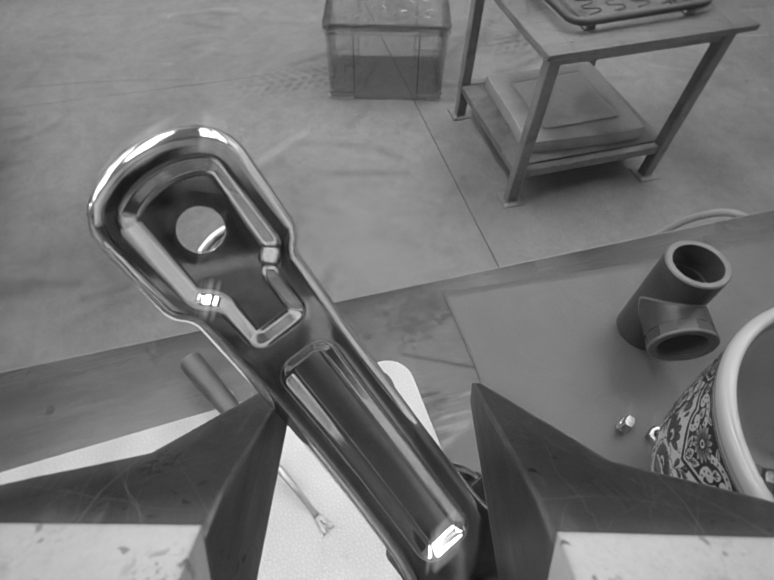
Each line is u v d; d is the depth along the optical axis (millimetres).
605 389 448
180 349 470
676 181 1935
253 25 2629
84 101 2215
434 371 459
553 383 451
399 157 2009
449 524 110
